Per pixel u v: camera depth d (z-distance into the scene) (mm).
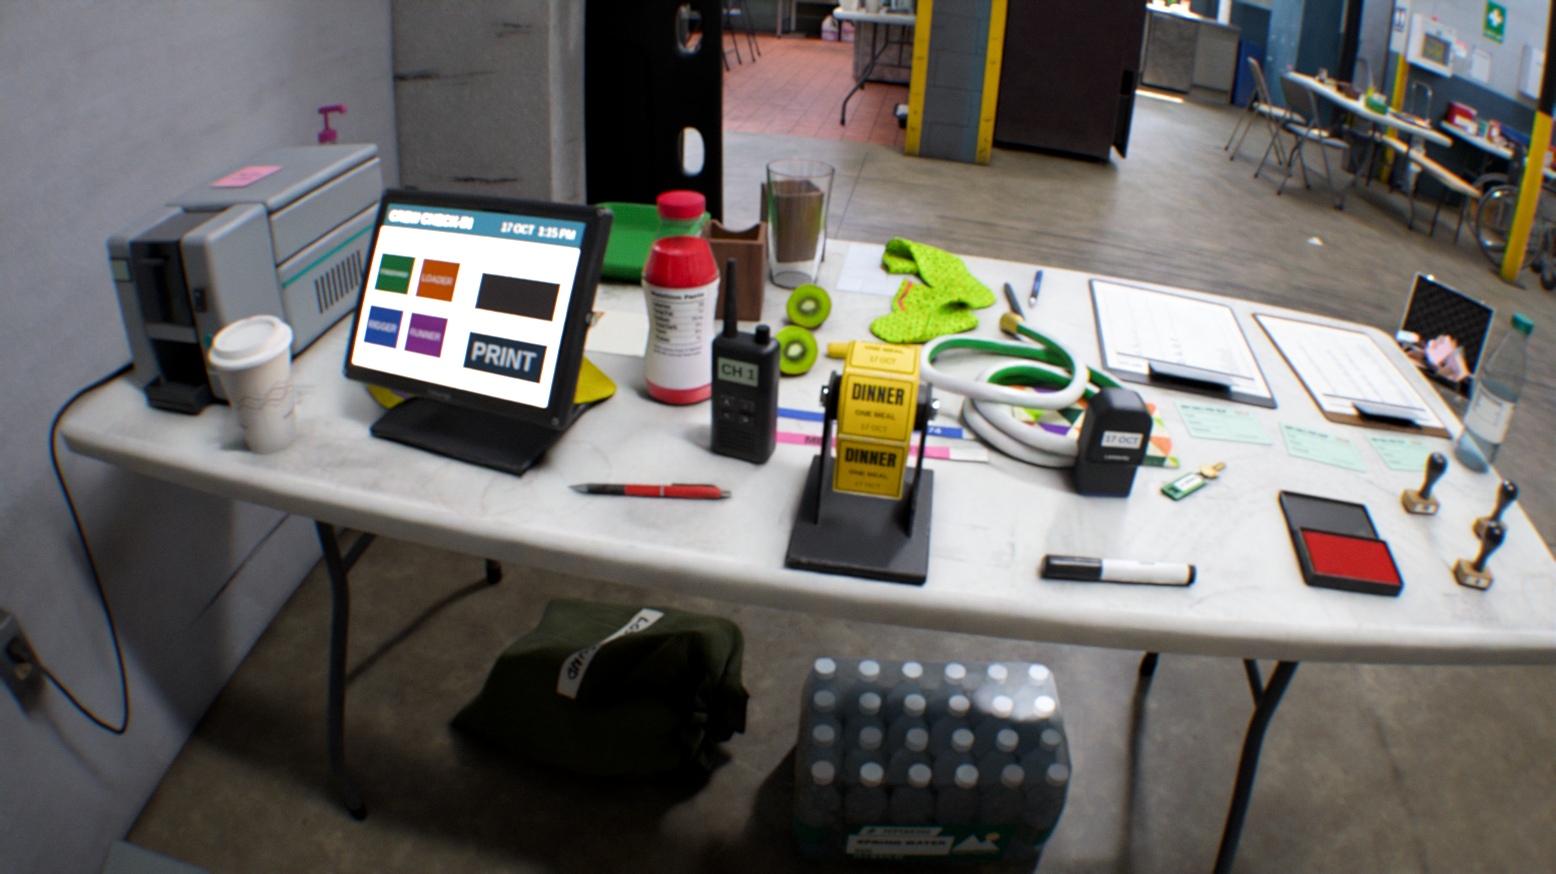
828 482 778
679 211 799
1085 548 735
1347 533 737
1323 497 801
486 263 766
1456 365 2721
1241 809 995
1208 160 5575
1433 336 2907
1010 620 678
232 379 712
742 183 4059
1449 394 2656
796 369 951
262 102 1294
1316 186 5486
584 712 1243
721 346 766
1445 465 759
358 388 891
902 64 6502
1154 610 670
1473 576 680
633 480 784
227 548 1386
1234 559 727
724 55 6740
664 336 857
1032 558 722
